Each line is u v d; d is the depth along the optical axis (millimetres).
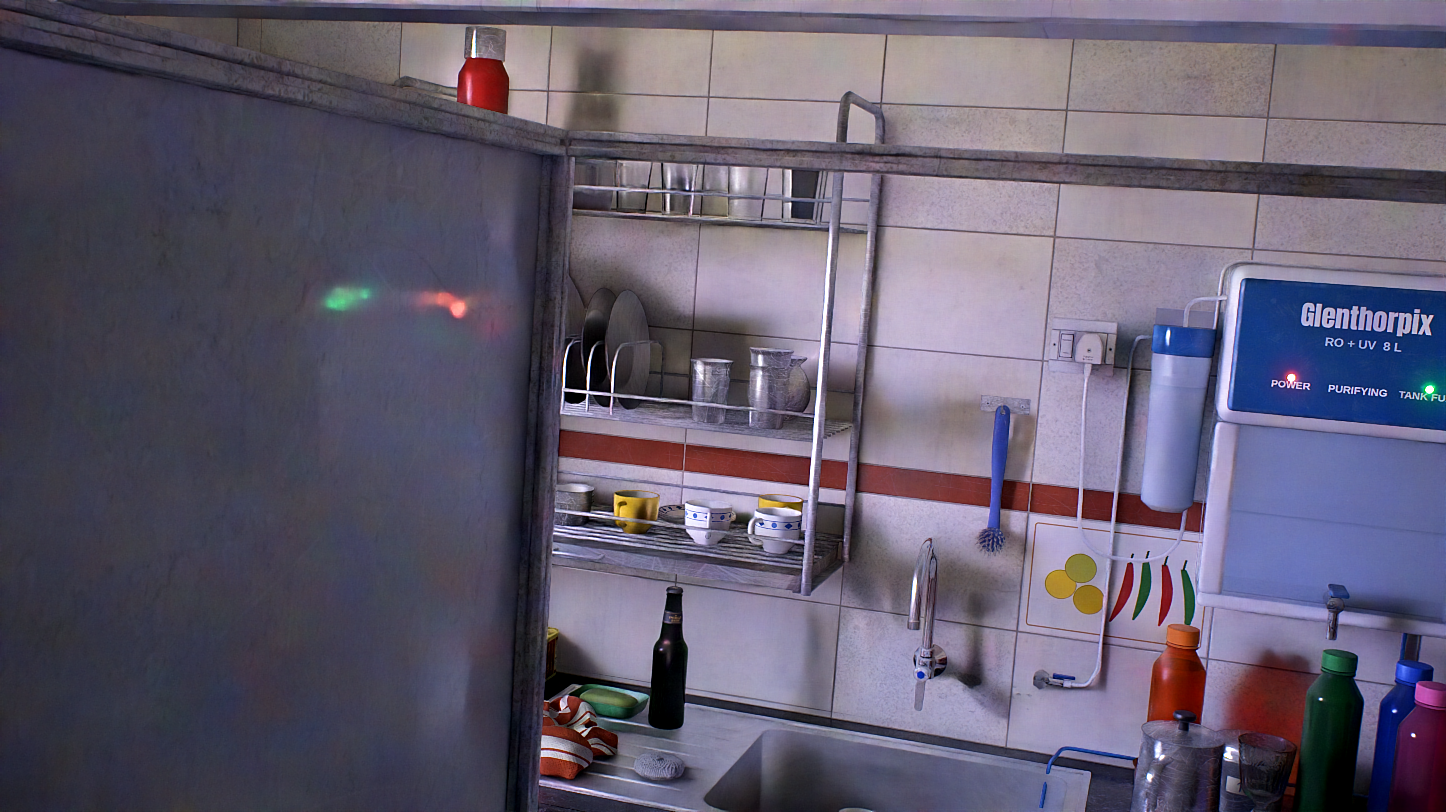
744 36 2442
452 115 923
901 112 2372
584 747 2162
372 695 929
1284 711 2269
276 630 816
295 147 787
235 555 771
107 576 675
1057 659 2371
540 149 1048
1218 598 2094
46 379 625
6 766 625
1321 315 2011
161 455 704
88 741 674
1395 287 1986
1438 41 457
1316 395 2021
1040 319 2332
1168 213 2258
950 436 2393
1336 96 2170
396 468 930
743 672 2541
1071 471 2338
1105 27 474
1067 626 2361
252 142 749
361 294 868
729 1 502
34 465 623
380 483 912
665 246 2518
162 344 697
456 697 1049
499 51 2382
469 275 1002
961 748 2392
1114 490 2320
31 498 624
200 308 722
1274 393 2038
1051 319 2327
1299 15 450
